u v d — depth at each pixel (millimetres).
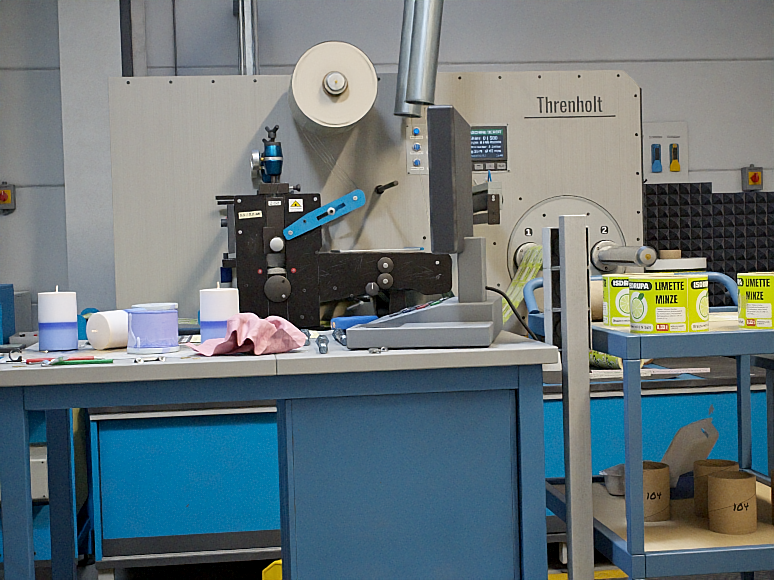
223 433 4154
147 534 4135
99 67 6291
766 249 5590
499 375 2255
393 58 6947
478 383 2251
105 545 4119
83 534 4436
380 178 4766
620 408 4287
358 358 2196
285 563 2515
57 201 6755
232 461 4160
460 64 6998
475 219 4586
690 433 2643
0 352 3977
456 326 2260
